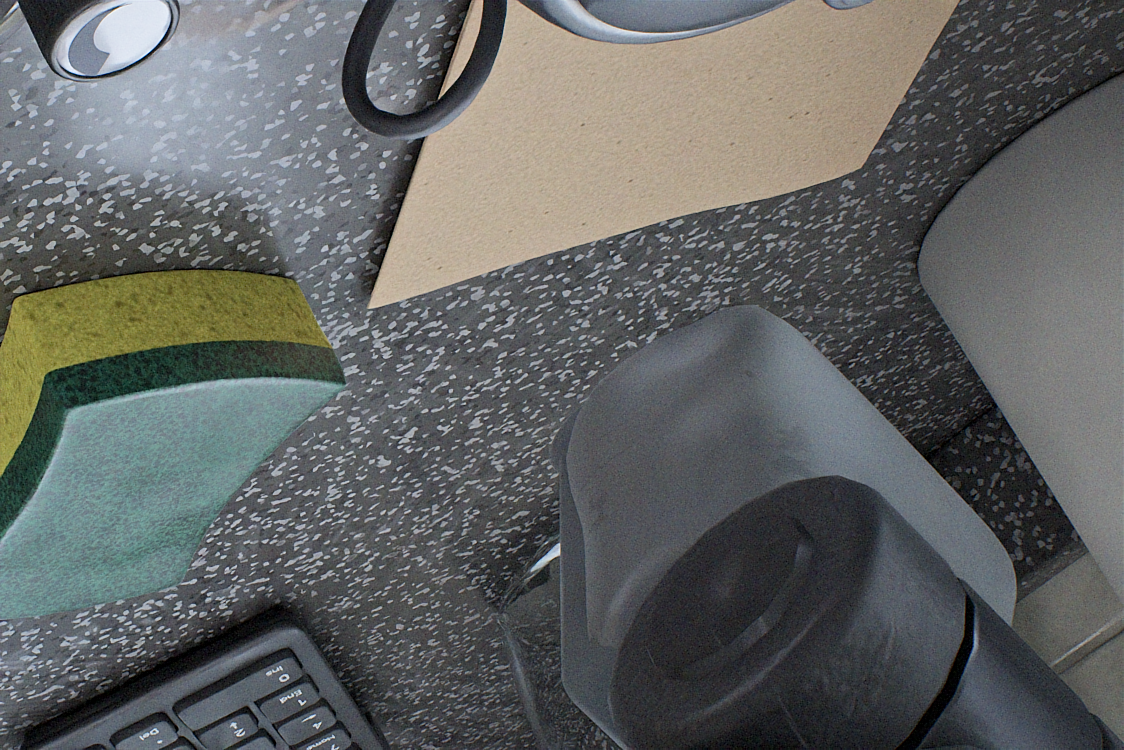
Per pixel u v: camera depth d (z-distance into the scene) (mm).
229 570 668
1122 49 620
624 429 112
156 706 698
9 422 524
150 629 679
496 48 369
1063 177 628
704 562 98
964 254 651
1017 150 636
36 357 504
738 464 105
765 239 629
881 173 624
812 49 546
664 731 93
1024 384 643
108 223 500
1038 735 93
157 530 560
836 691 90
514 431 666
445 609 757
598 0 364
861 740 90
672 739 92
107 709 696
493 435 663
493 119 519
